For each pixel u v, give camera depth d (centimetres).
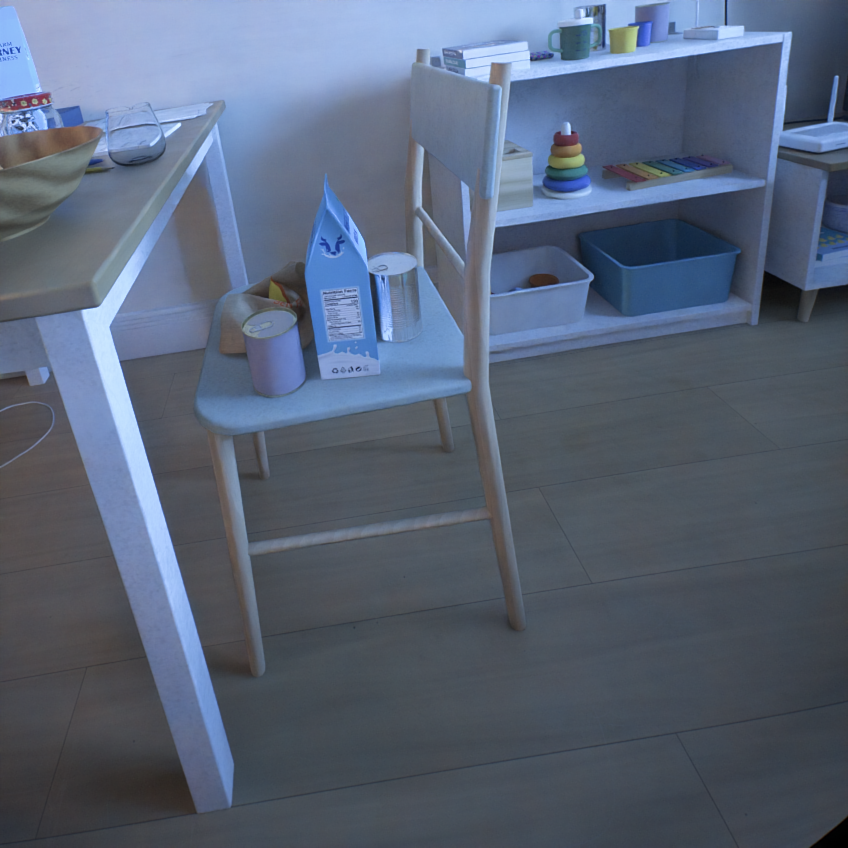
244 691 80.2
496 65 58.9
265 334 70.3
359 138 155.1
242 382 76.1
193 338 168.7
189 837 66.7
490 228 63.8
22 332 49.3
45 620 94.6
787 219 135.5
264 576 96.4
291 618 89.0
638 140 156.6
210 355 83.6
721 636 78.6
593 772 67.1
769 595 82.7
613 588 86.5
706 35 128.0
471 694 76.1
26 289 44.2
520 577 90.0
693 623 80.5
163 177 73.9
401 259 81.2
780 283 159.0
